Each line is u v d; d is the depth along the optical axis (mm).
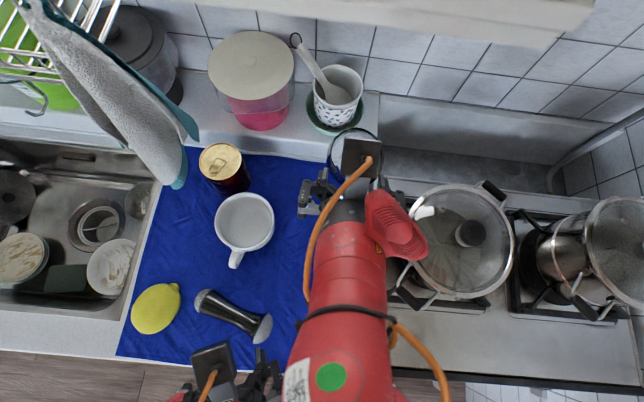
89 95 349
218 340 619
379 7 170
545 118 760
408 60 642
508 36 179
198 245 675
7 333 597
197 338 617
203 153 627
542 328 661
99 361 1318
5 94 676
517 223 734
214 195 713
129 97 366
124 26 549
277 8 176
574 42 561
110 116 353
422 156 937
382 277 296
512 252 547
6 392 1259
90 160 762
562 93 688
